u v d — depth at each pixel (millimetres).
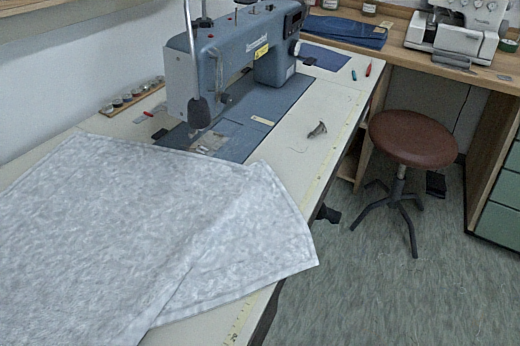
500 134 1293
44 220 529
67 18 690
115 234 518
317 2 1759
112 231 521
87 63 772
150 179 621
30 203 555
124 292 435
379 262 1302
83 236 511
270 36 811
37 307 414
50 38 681
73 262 475
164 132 741
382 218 1489
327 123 829
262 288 466
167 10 966
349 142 793
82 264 465
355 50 1319
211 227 509
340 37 1364
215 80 597
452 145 1221
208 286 460
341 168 1627
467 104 1726
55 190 582
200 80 596
